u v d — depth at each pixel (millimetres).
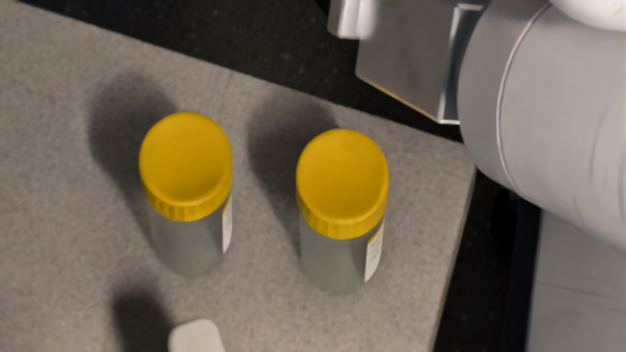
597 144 597
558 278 903
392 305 811
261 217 834
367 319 807
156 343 800
